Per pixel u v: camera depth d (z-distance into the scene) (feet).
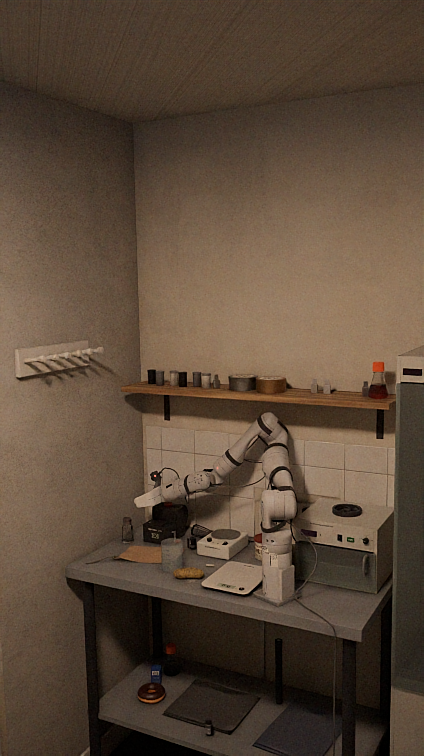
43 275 7.844
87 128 8.384
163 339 9.401
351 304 8.177
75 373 8.415
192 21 5.606
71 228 8.220
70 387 8.347
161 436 9.598
